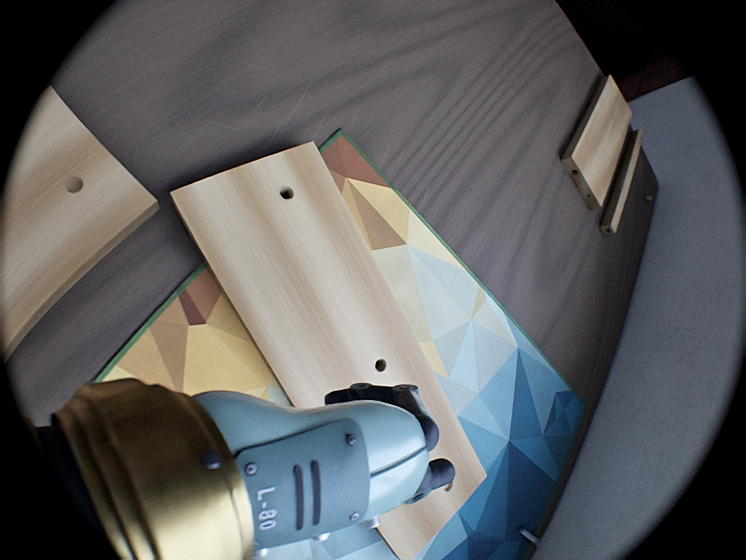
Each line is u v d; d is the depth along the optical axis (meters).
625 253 0.534
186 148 0.224
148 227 0.208
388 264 0.293
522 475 0.351
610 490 0.359
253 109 0.250
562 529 0.364
